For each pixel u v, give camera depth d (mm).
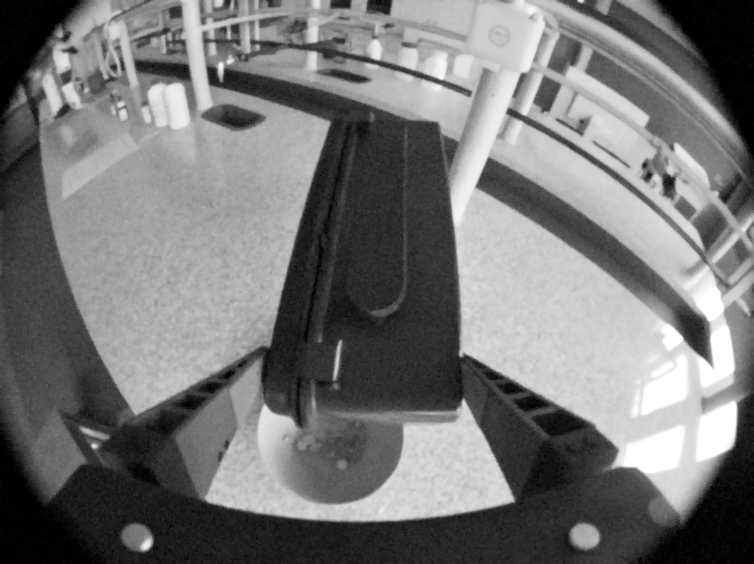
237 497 274
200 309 417
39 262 1300
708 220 1827
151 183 580
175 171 611
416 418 118
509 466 71
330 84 1011
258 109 830
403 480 314
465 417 370
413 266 149
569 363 430
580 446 51
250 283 456
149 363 352
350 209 170
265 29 1399
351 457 325
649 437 341
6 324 961
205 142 694
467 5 2013
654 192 1013
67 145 712
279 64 1177
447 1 2081
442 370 122
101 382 1012
